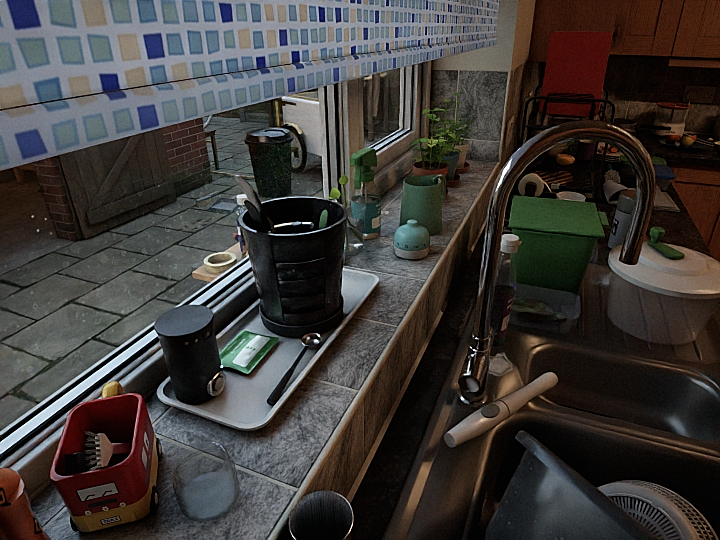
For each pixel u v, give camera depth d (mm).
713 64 2189
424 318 847
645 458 677
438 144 1188
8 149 197
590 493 410
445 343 891
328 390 588
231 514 438
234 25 321
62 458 404
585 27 1763
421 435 692
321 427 533
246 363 617
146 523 429
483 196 1308
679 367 819
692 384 801
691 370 811
